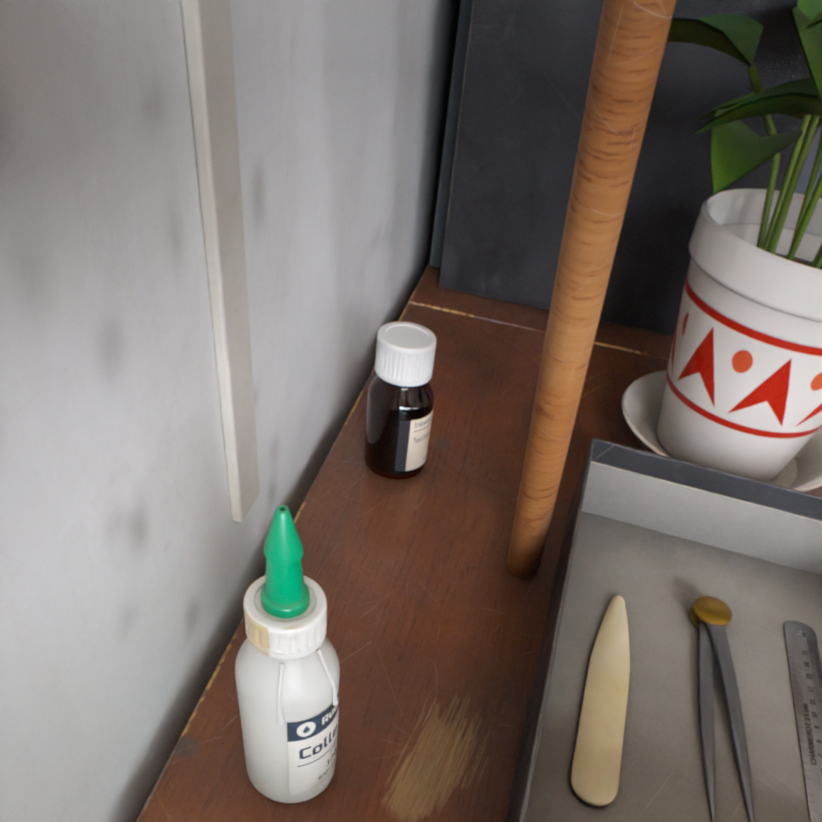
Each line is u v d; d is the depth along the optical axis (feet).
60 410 0.716
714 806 1.102
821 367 1.403
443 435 1.709
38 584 0.745
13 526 0.685
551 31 1.735
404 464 1.538
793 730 1.226
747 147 1.285
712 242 1.384
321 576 1.352
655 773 1.137
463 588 1.374
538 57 1.777
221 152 0.879
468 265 2.177
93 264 0.715
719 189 1.241
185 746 1.081
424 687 1.207
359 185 1.573
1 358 0.619
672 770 1.145
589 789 1.082
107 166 0.702
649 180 1.911
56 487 0.738
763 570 1.500
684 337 1.544
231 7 0.865
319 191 1.326
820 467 1.689
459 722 1.168
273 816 1.023
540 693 1.048
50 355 0.682
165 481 0.978
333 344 1.660
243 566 1.385
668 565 1.476
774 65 1.687
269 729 0.901
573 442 1.752
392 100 1.680
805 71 1.683
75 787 0.922
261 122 1.018
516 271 2.158
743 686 1.280
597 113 0.738
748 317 1.385
